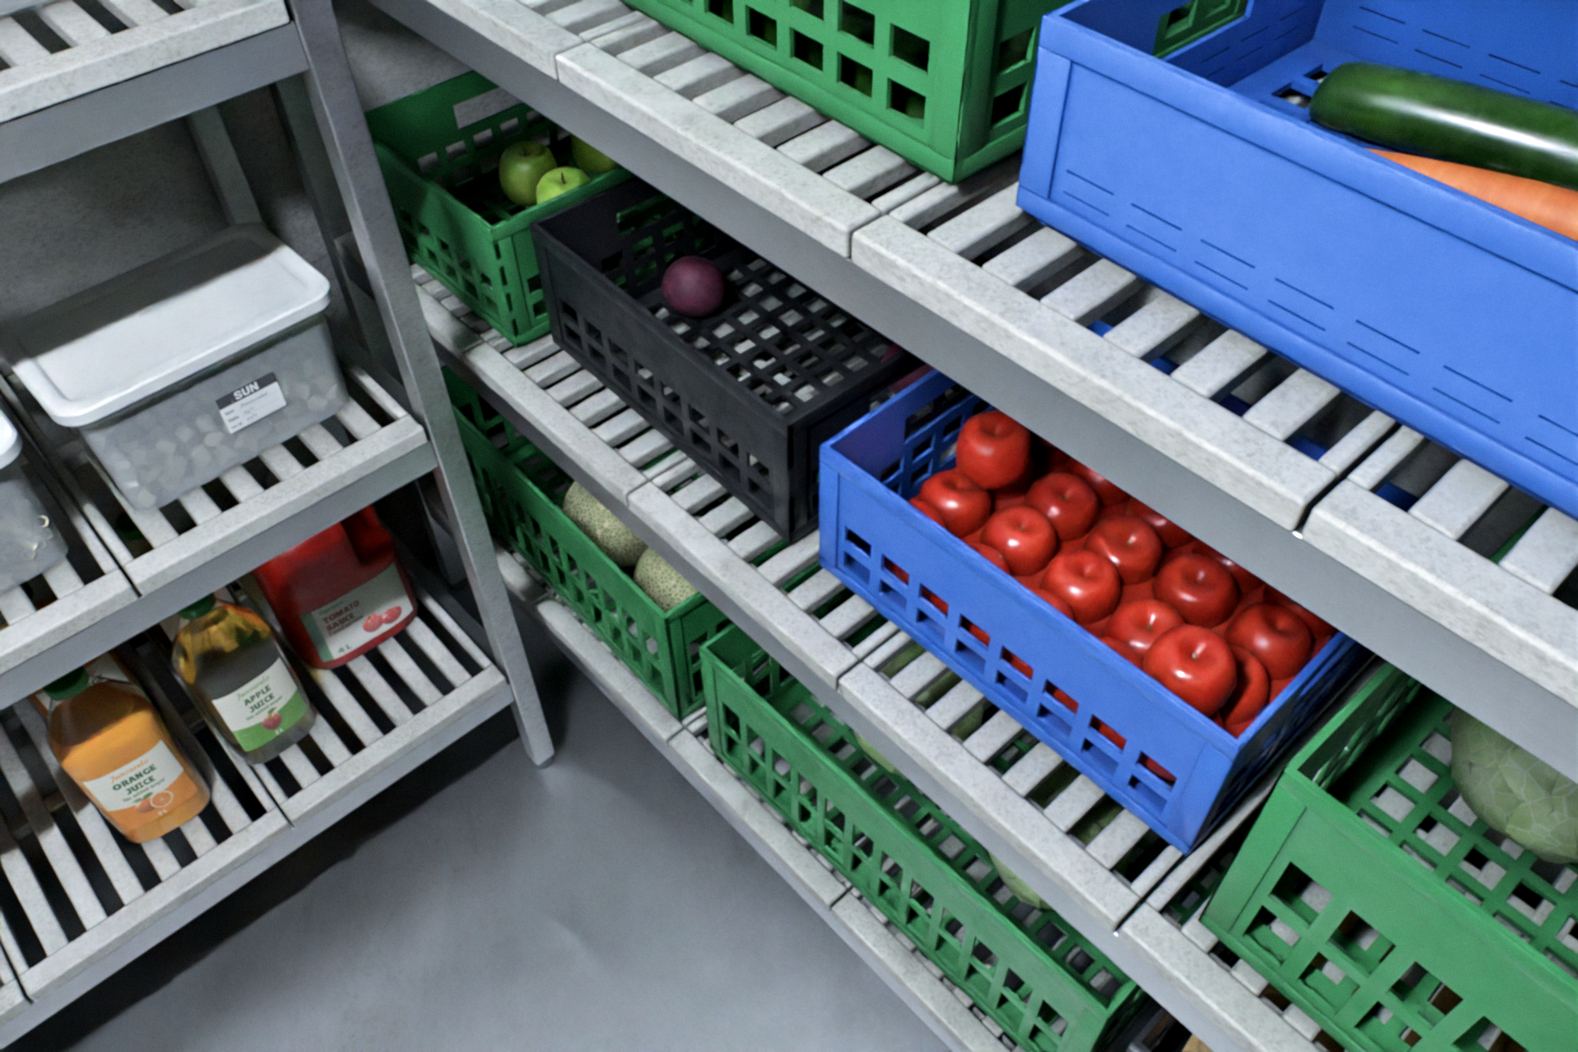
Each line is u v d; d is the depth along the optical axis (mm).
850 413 1066
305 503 1196
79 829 1716
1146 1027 1053
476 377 1346
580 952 1585
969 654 1026
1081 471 1095
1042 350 624
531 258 1265
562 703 1848
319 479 1198
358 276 1488
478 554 1411
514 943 1594
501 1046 1505
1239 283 605
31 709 1557
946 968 1291
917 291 676
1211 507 595
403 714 1544
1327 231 553
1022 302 648
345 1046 1508
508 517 1754
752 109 811
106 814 1372
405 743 1516
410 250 1421
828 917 1397
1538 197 634
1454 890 662
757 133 769
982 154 714
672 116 784
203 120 1335
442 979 1563
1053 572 1012
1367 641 564
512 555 1725
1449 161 693
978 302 648
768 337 1338
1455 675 535
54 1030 1526
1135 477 625
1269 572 588
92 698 1323
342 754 1505
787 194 723
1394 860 679
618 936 1599
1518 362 515
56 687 1249
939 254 678
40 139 857
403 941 1598
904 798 1453
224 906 1635
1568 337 493
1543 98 725
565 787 1750
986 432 1044
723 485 1168
